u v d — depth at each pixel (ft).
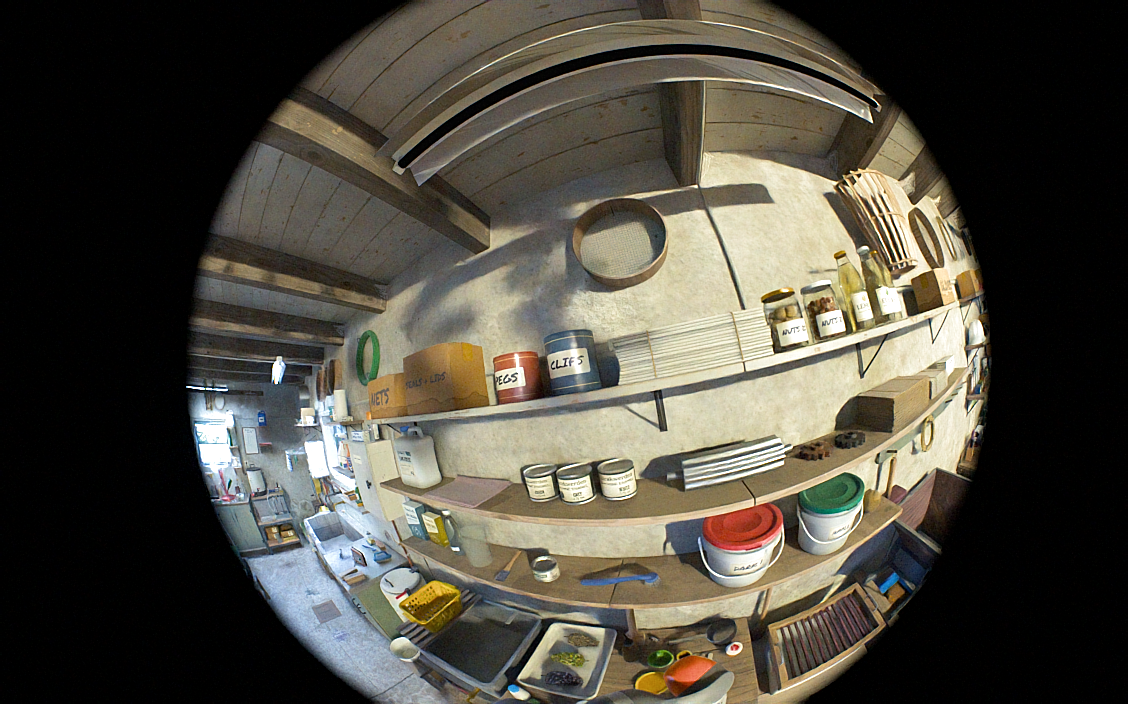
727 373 1.439
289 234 1.277
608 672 1.285
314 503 5.870
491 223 3.062
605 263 2.538
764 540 1.231
